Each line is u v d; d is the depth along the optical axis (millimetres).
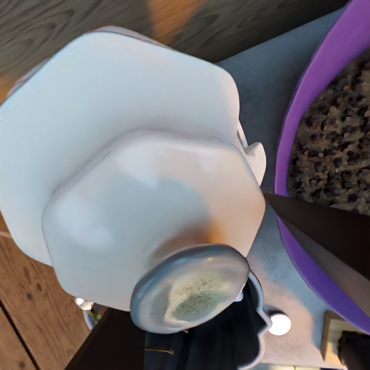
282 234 119
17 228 56
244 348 223
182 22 142
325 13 176
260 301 179
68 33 126
